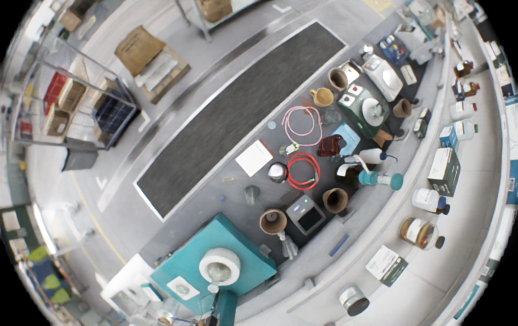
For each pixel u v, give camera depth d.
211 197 0.767
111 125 1.377
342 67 0.799
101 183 1.655
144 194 1.650
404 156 0.647
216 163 1.670
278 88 1.707
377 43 0.796
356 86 0.750
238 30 1.750
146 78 1.363
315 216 0.640
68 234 1.592
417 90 0.801
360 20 1.780
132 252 1.611
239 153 0.777
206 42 1.742
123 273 0.734
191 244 0.647
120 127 1.497
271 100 1.700
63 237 1.581
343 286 0.329
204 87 1.711
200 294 0.631
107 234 1.618
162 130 1.689
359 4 1.805
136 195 1.652
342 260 0.590
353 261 0.328
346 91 0.768
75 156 1.239
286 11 1.771
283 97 1.703
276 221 0.739
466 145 0.308
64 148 1.055
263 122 1.690
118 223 1.630
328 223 0.749
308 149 0.778
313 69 1.720
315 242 0.701
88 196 1.643
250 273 0.641
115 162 1.670
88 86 0.797
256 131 1.688
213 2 1.233
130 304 0.857
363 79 0.798
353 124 0.785
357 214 0.635
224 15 1.514
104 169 1.665
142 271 0.740
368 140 0.781
